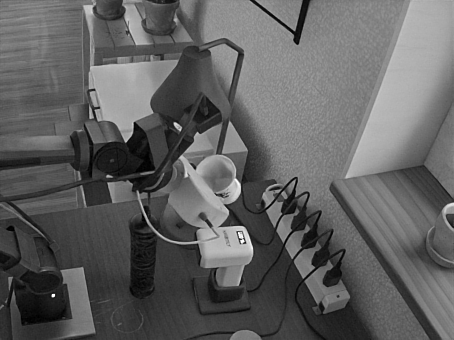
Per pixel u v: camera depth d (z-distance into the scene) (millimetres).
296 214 1075
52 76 2758
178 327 867
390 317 872
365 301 945
